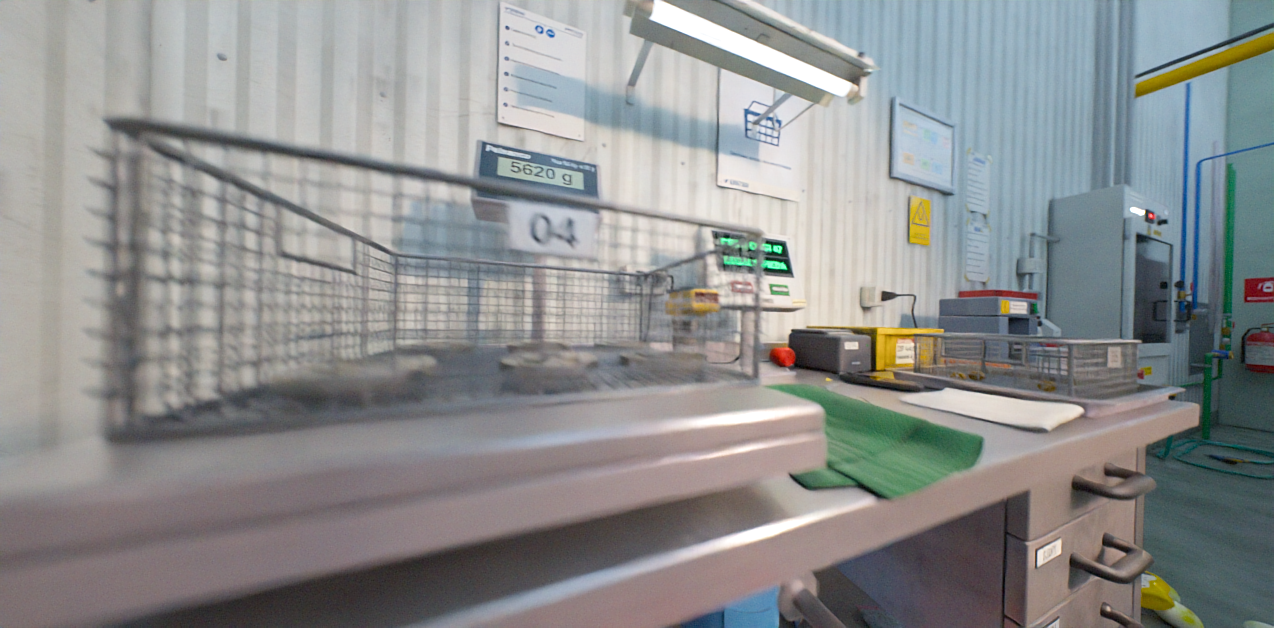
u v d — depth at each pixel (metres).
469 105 0.651
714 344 0.850
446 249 0.644
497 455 0.131
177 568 0.098
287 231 0.141
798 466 0.193
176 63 0.499
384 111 0.604
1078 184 1.776
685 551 0.156
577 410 0.178
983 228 1.394
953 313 1.020
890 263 1.171
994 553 0.400
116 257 0.124
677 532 0.169
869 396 0.490
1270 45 1.668
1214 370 2.915
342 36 0.574
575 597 0.133
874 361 0.714
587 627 0.136
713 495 0.205
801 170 1.002
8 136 0.360
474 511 0.128
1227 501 1.634
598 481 0.147
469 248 0.171
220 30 0.522
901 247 1.183
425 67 0.622
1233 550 1.270
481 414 0.167
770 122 0.940
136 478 0.097
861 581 0.560
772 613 0.538
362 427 0.144
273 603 0.123
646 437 0.156
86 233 0.429
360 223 0.589
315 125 0.567
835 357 0.681
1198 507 1.573
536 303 0.517
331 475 0.111
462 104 0.650
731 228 0.241
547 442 0.139
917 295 1.223
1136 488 0.396
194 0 0.507
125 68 0.461
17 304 0.369
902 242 1.185
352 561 0.113
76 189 0.419
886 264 1.163
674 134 0.828
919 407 0.433
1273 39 1.657
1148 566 0.408
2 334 0.359
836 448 0.274
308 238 0.565
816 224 1.019
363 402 0.154
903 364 0.763
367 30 0.591
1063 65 1.690
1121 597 0.489
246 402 0.156
